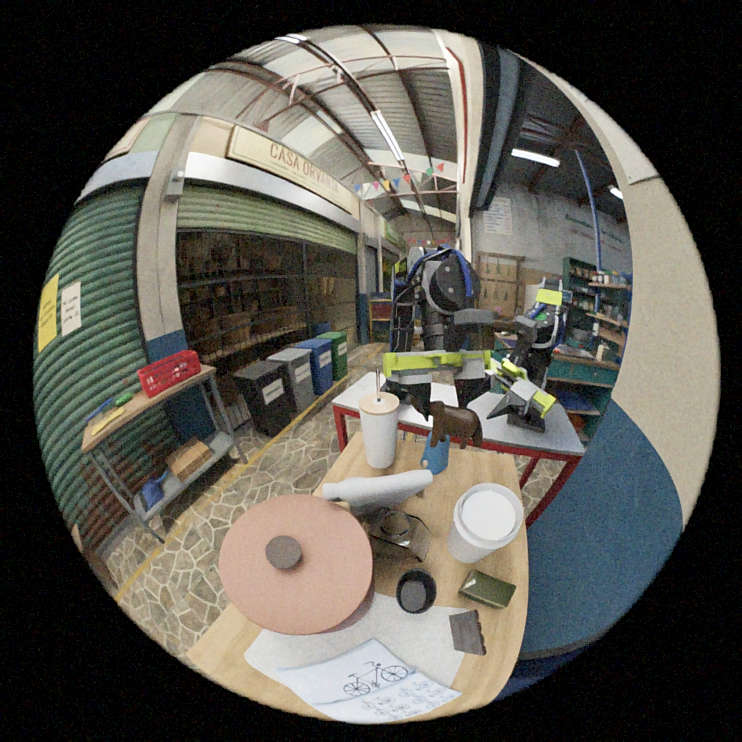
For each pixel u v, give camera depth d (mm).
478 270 2806
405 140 2371
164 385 770
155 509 568
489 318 207
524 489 1060
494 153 942
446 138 1931
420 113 1408
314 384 2442
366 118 1806
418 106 1245
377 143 2678
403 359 283
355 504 225
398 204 6808
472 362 294
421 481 219
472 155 1029
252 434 1759
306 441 1710
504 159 1053
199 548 631
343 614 94
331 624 83
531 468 744
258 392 1517
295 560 132
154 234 616
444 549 272
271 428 1693
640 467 72
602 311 2079
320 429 1875
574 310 2366
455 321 232
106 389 524
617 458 120
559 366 1139
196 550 609
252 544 150
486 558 236
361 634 134
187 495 962
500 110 378
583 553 103
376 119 1193
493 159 1043
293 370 1910
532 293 2358
